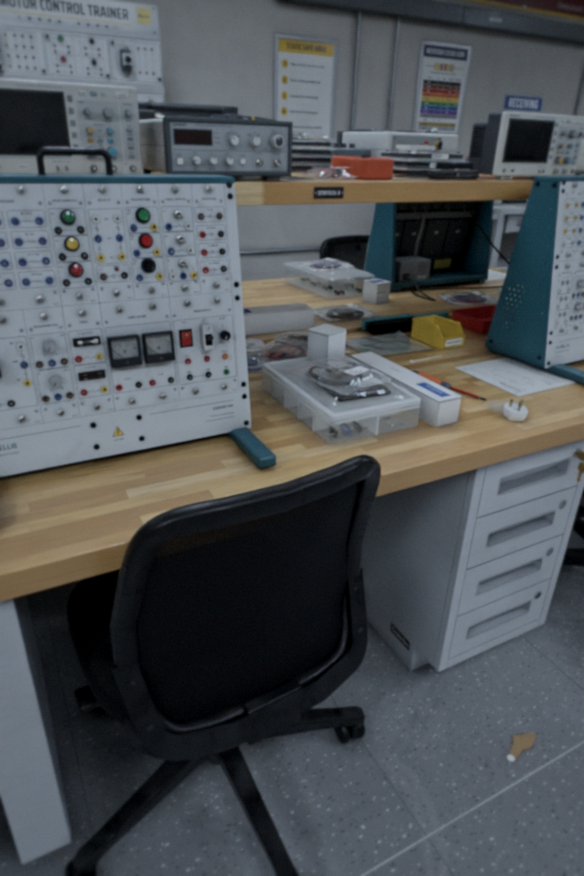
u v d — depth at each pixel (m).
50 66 2.869
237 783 1.176
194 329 1.060
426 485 1.383
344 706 1.501
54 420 0.989
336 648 1.042
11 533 0.863
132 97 1.085
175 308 1.034
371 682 1.570
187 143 1.116
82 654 1.057
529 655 1.668
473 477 1.235
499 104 4.683
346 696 1.529
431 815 1.262
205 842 1.202
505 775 1.347
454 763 1.370
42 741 0.971
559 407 1.338
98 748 1.381
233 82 3.706
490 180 1.498
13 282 0.908
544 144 1.577
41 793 1.017
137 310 1.005
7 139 1.025
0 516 0.901
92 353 0.989
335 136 4.160
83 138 1.076
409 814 1.263
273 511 0.738
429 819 1.255
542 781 1.337
